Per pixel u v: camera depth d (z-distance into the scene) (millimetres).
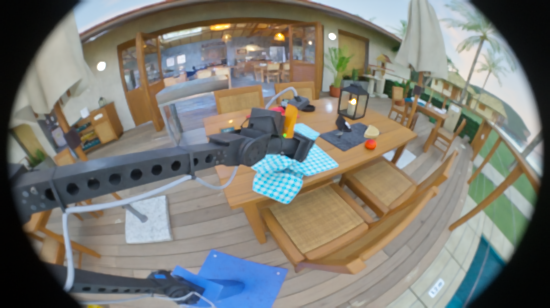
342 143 733
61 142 2419
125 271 495
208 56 9729
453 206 922
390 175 925
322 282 678
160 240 860
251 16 2168
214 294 263
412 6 381
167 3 789
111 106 2044
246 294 595
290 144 389
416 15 446
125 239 787
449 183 1222
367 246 256
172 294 153
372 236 358
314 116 1000
